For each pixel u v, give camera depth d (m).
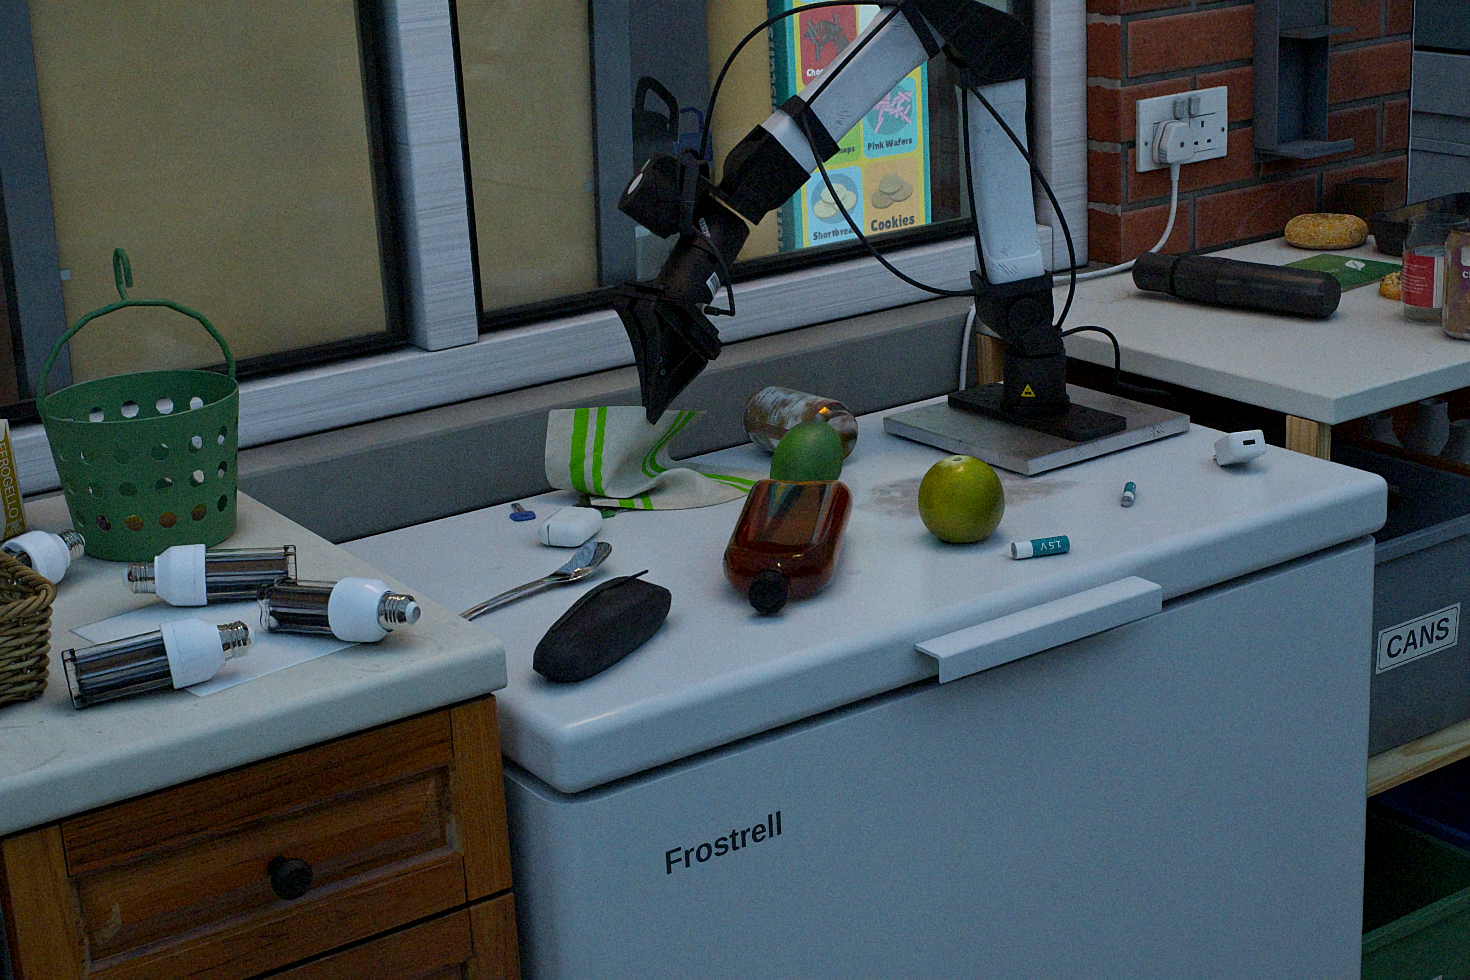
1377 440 2.936
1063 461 2.221
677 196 2.168
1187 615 2.047
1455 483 2.601
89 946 1.588
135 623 1.778
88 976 1.585
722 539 2.081
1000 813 1.970
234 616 1.781
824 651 1.820
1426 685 2.517
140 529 1.939
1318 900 2.244
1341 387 2.264
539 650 1.771
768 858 1.834
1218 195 2.868
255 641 1.655
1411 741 2.531
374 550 2.103
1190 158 2.779
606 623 1.788
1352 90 2.961
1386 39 2.981
